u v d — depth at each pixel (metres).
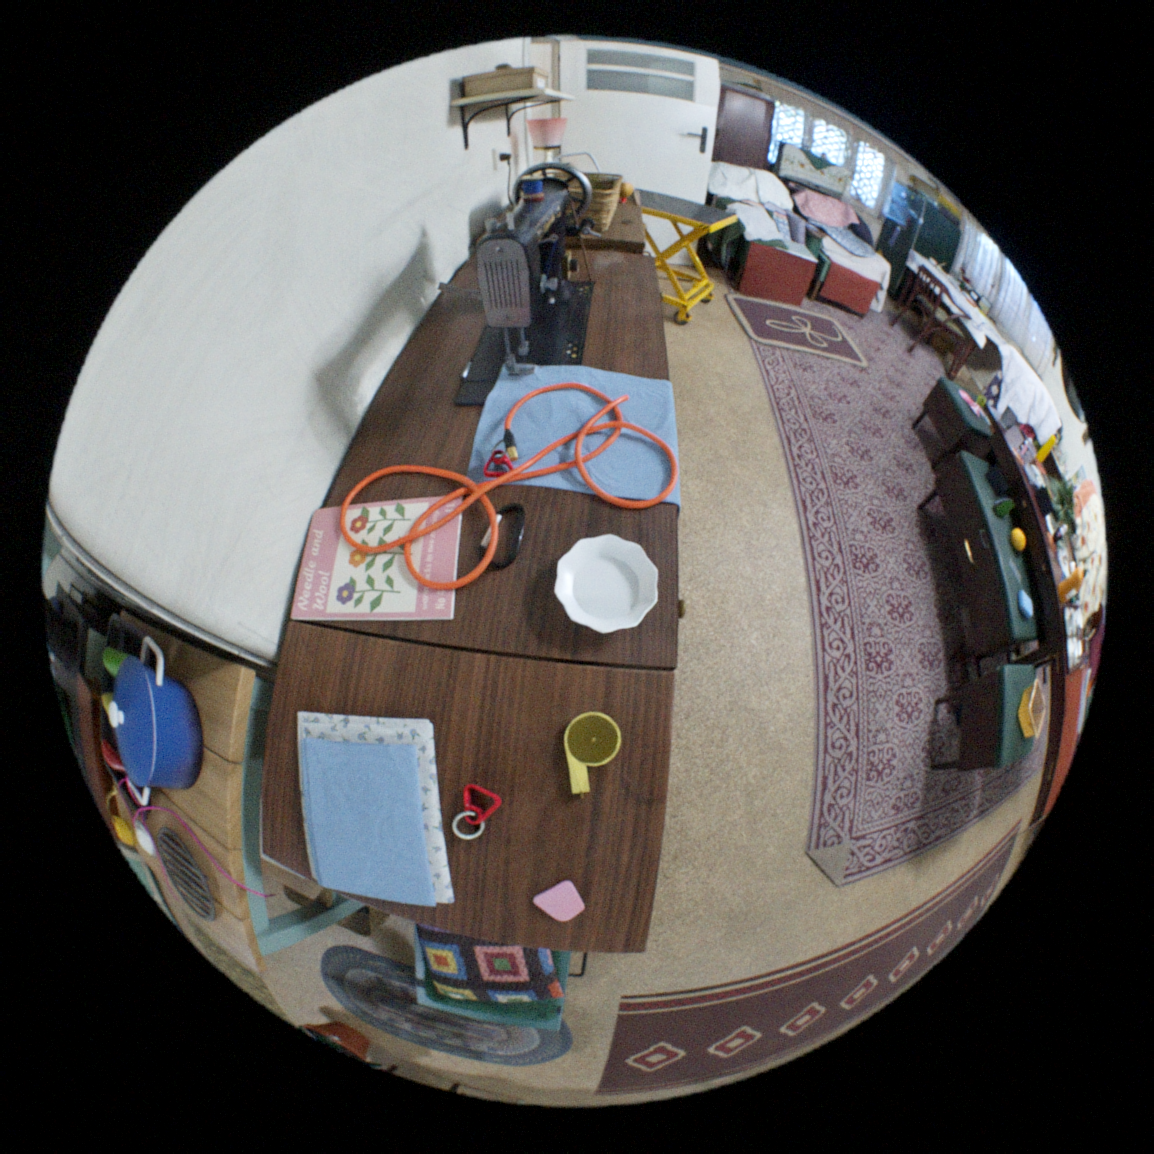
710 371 1.676
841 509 1.369
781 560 1.284
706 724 1.075
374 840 0.295
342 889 0.268
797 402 1.610
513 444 0.453
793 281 1.884
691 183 1.578
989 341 1.336
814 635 1.169
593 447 0.491
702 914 0.831
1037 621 0.719
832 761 0.998
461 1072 0.421
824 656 1.139
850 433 1.549
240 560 0.332
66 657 0.230
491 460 0.471
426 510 0.444
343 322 0.431
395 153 0.338
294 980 0.560
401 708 0.366
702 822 0.958
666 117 1.109
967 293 1.553
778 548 1.302
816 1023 0.451
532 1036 0.603
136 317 0.097
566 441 0.491
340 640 0.392
